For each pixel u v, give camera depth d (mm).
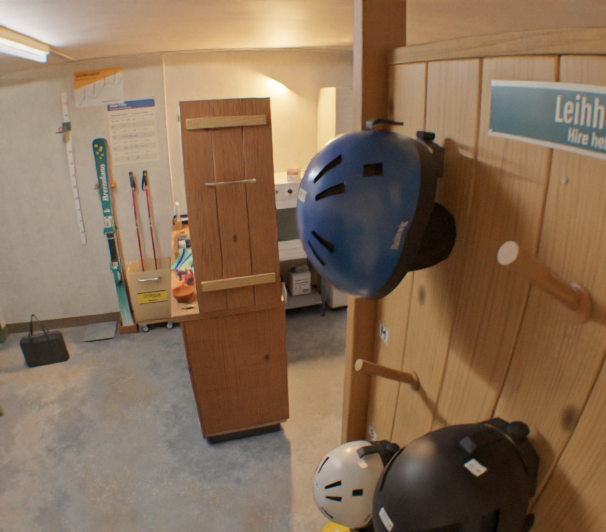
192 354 1990
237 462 2135
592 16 1186
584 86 343
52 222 3076
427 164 532
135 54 2704
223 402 2155
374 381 970
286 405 2303
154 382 2787
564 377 414
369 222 509
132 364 2974
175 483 1957
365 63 716
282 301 2047
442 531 378
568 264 403
